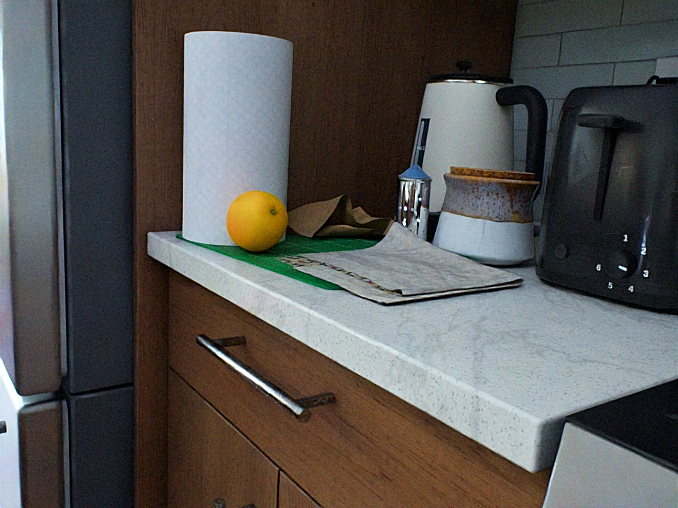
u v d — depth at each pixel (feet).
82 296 2.606
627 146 1.770
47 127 2.415
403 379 1.311
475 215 2.247
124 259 2.677
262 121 2.292
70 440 2.714
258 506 2.114
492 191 2.225
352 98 3.058
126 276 2.695
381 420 1.532
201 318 2.417
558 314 1.693
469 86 2.698
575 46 3.287
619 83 3.103
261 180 2.334
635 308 1.805
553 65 3.401
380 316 1.578
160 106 2.539
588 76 3.236
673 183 1.689
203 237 2.355
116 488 2.852
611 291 1.825
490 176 2.229
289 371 1.886
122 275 2.685
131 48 2.533
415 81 3.260
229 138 2.267
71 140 2.470
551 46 3.404
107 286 2.657
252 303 1.855
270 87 2.287
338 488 1.706
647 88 1.747
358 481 1.627
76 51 2.422
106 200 2.589
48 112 2.408
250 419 2.123
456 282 1.929
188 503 2.657
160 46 2.495
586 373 1.264
